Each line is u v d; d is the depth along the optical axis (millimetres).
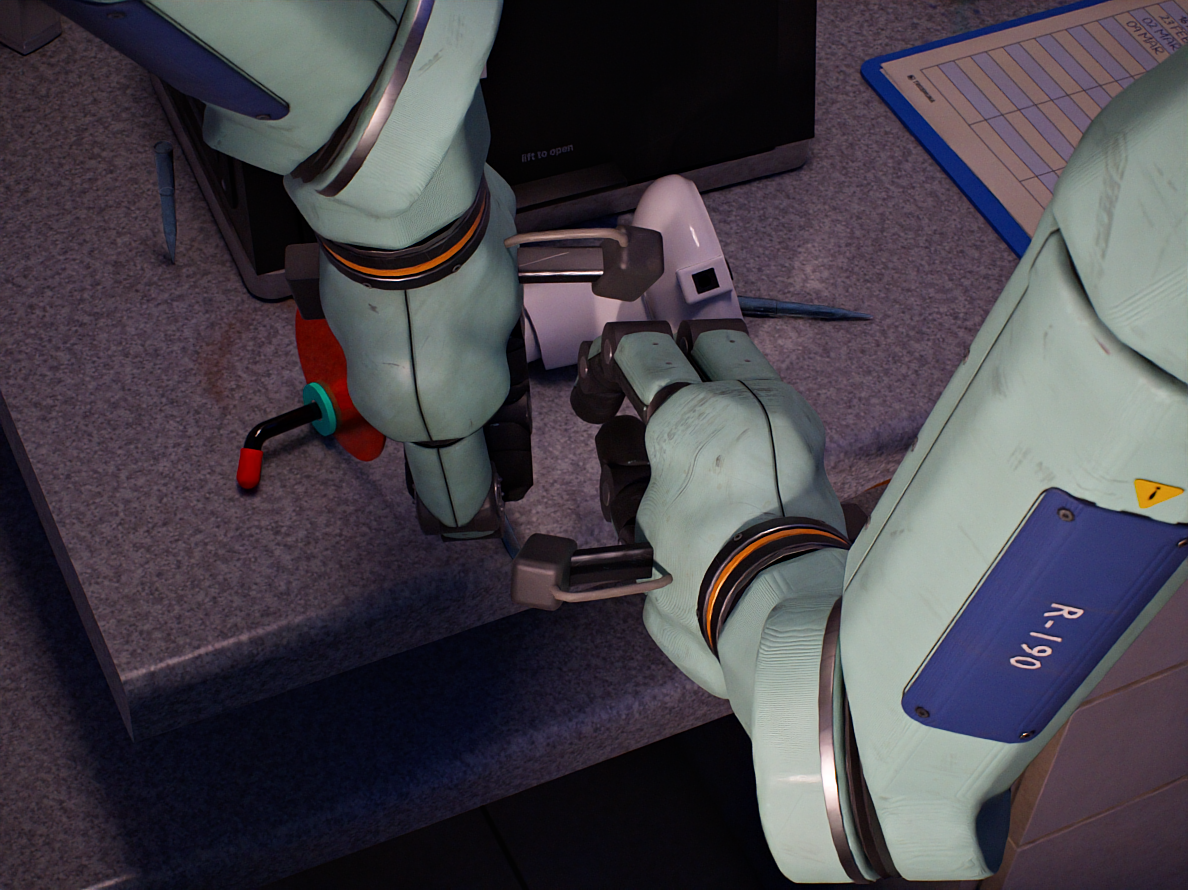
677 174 1124
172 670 932
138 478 996
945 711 597
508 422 910
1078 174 476
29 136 1137
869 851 663
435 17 644
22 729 1082
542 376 1053
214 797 1065
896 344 1084
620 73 1079
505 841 1940
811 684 659
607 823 1959
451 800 1098
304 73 578
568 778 1986
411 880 1908
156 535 975
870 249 1126
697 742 1971
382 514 992
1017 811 1521
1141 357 478
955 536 555
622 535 914
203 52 534
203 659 937
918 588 578
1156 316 454
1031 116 1197
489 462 853
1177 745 1534
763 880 1922
